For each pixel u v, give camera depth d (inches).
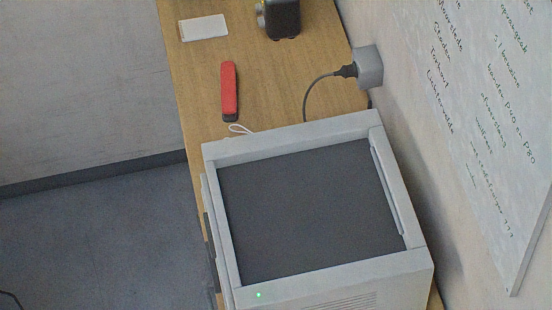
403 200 67.14
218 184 68.54
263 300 62.91
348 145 71.58
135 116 113.97
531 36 42.83
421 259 64.32
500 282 57.13
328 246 66.50
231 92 82.73
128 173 123.29
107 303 112.43
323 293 63.35
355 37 85.80
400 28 66.54
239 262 65.99
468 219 61.24
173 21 90.77
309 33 89.25
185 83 86.16
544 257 48.60
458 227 64.10
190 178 122.58
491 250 55.88
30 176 118.96
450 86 57.26
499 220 53.16
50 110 109.48
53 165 118.19
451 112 58.21
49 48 101.17
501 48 47.04
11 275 115.09
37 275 114.97
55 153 116.29
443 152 63.92
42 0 95.36
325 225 67.51
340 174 70.05
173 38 89.47
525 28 43.35
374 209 68.16
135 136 117.19
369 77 77.30
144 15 100.40
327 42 88.51
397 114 75.36
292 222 67.76
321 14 90.64
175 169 123.50
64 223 119.21
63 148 115.85
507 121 48.40
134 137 117.31
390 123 78.65
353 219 67.73
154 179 122.68
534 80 43.58
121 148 118.54
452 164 62.31
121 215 119.62
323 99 84.52
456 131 57.99
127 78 108.00
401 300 67.25
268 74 86.46
